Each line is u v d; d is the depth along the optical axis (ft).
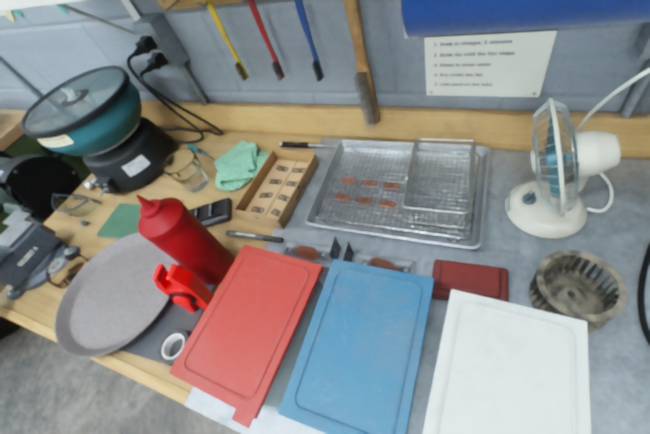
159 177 3.053
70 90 2.569
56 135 2.397
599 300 1.620
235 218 2.523
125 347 2.071
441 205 2.152
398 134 2.531
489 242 1.937
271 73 2.567
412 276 1.585
